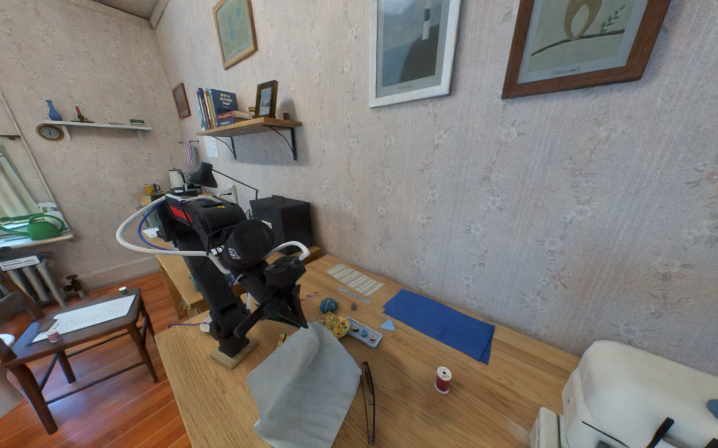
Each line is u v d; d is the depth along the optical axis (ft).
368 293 2.619
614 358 0.771
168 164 7.532
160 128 7.185
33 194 5.581
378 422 1.358
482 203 2.042
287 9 2.968
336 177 3.212
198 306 2.454
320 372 1.666
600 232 1.589
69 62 5.612
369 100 2.446
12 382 4.014
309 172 3.591
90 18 5.714
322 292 2.649
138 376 4.111
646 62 1.243
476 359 1.765
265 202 3.630
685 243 1.360
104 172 6.458
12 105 5.147
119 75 6.288
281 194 4.352
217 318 1.584
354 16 2.373
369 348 1.878
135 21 6.281
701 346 1.426
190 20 4.917
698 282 1.367
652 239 1.441
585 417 0.751
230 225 1.211
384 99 2.340
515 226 1.920
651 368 0.720
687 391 0.650
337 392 1.527
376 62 2.303
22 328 5.276
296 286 1.323
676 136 1.280
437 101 2.061
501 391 1.532
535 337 2.051
